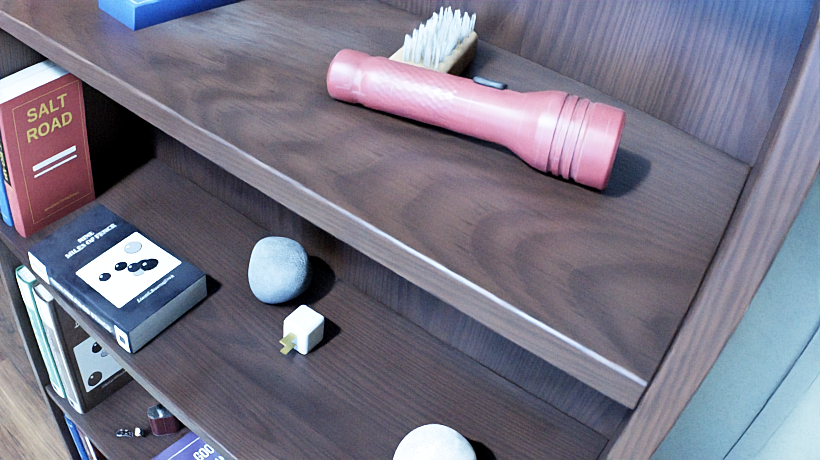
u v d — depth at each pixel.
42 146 0.670
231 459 0.547
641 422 0.263
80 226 0.689
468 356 0.670
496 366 0.653
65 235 0.674
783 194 0.189
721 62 0.402
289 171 0.338
